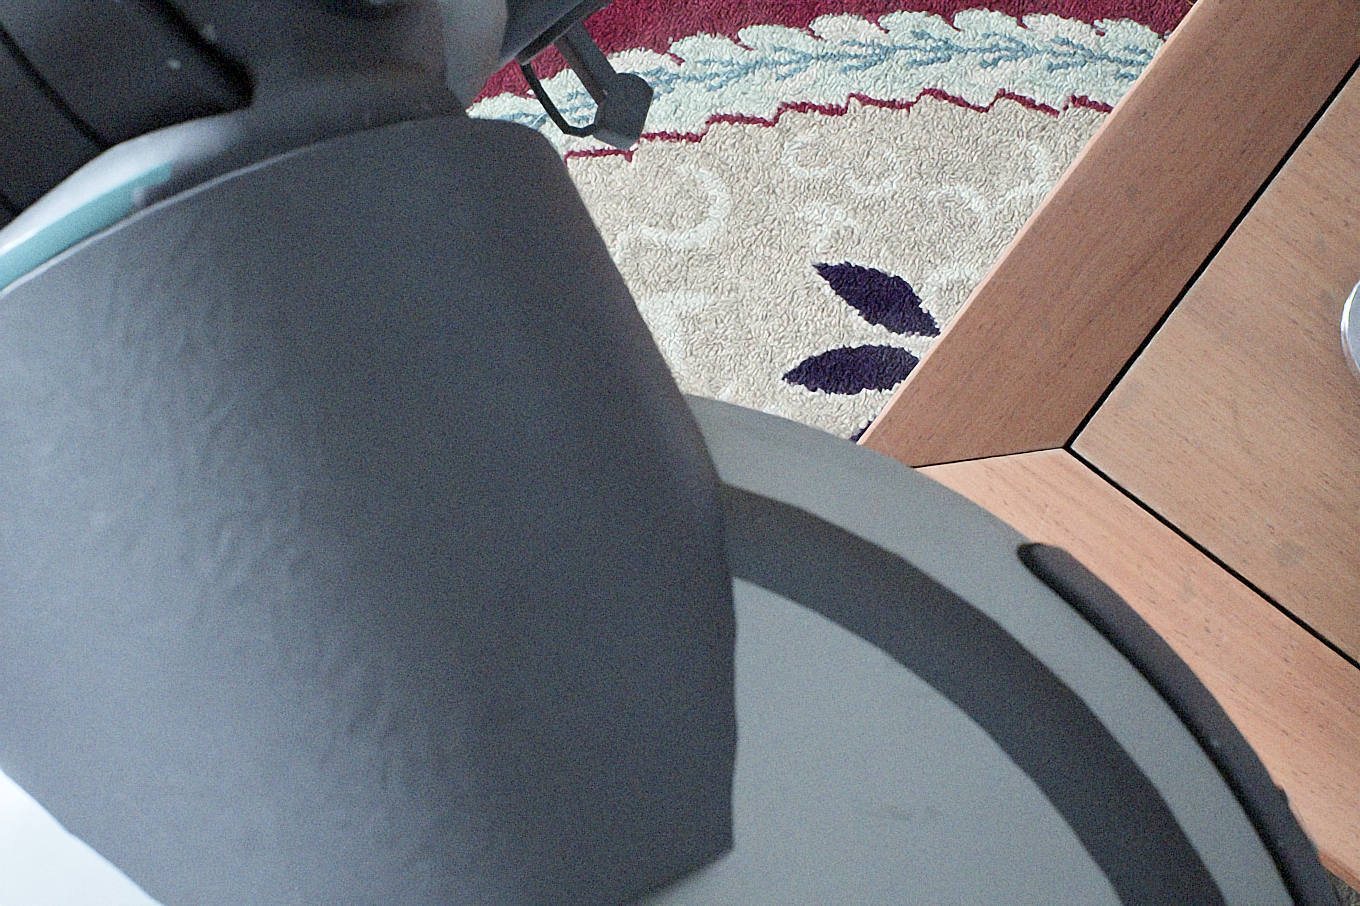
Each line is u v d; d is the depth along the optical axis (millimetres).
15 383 369
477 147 391
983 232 1507
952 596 395
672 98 1530
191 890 360
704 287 1511
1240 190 987
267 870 355
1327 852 947
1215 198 987
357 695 356
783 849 362
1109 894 376
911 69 1524
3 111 389
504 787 354
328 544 359
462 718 356
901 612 388
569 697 360
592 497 374
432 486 364
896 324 1501
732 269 1512
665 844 357
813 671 378
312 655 357
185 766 360
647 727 363
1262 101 992
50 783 374
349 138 378
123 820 365
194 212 369
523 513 367
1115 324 982
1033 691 388
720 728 369
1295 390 975
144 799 363
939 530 410
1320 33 995
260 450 362
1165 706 408
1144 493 972
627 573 371
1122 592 966
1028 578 411
